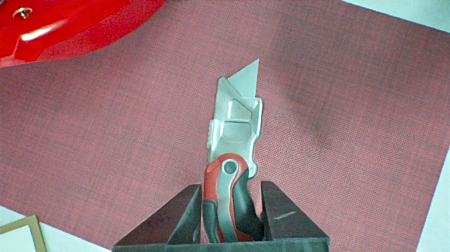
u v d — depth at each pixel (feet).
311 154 1.244
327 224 1.213
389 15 1.280
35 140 1.324
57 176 1.302
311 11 1.303
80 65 1.345
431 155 1.214
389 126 1.235
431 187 1.202
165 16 1.343
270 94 1.279
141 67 1.327
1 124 1.342
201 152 1.273
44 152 1.316
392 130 1.233
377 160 1.225
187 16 1.336
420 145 1.220
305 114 1.261
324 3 1.303
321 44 1.286
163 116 1.299
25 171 1.313
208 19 1.329
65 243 1.277
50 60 1.249
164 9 1.346
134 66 1.329
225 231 0.683
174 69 1.316
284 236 0.430
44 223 1.286
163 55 1.326
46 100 1.339
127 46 1.340
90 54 1.347
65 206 1.287
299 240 0.404
